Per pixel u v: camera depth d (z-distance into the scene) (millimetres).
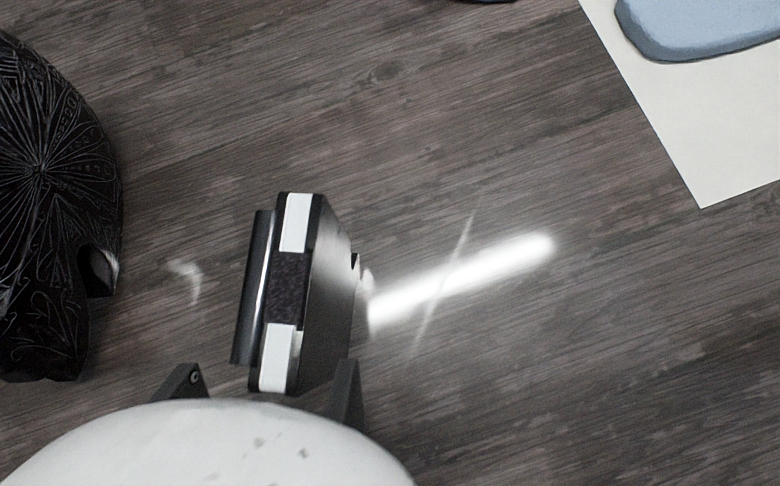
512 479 170
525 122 204
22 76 153
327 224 119
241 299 106
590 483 168
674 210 190
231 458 52
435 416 177
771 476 164
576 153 199
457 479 171
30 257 150
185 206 206
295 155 208
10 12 240
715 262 184
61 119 168
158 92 221
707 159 194
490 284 188
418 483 172
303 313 106
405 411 178
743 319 178
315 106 214
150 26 231
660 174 194
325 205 115
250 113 215
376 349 185
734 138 196
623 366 177
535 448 172
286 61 221
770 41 205
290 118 213
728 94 201
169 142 214
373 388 181
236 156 210
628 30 206
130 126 218
